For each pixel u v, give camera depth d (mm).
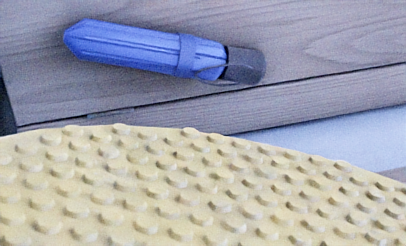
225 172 91
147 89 810
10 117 955
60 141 90
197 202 82
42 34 730
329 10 806
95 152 90
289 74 851
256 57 777
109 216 74
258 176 93
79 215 73
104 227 73
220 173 90
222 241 74
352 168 103
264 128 913
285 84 860
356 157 856
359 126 909
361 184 98
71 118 813
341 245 79
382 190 98
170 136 98
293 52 831
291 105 883
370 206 90
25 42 731
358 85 891
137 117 832
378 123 913
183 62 740
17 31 720
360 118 924
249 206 83
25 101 777
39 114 793
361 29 835
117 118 825
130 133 98
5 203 73
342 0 801
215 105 851
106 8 731
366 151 865
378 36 849
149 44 724
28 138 89
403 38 861
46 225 70
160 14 752
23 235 67
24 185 77
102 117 819
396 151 863
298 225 83
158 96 821
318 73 861
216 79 827
